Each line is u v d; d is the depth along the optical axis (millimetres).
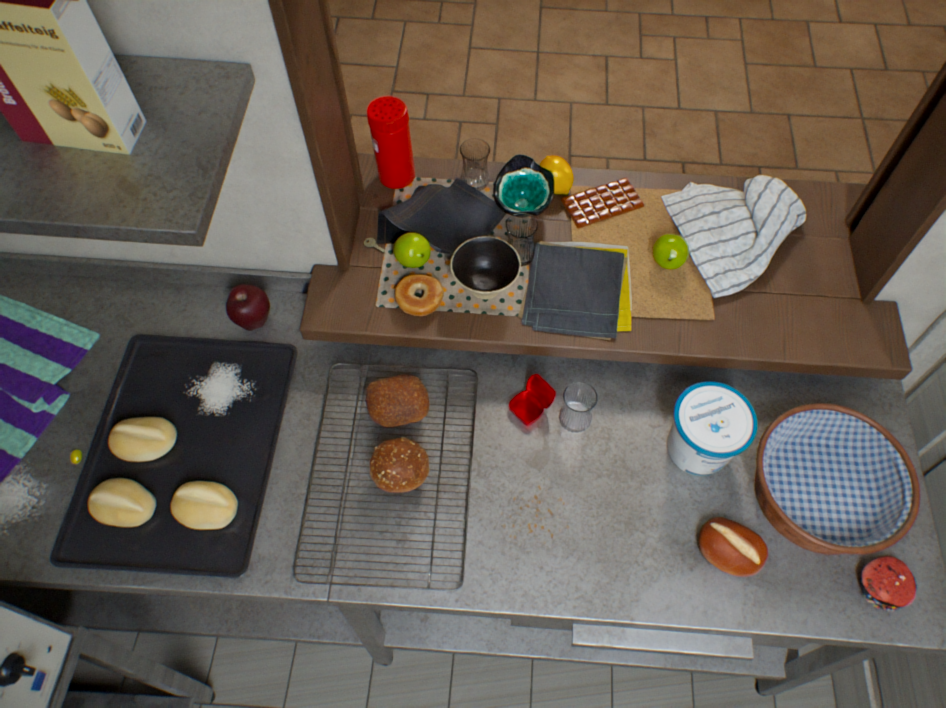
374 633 1669
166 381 1459
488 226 1552
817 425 1381
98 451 1386
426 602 1266
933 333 1540
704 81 3158
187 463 1378
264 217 1400
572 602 1269
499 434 1418
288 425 1421
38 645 1177
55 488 1357
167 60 1102
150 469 1372
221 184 1021
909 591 1249
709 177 1632
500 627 1855
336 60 1312
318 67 1197
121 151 1008
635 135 3001
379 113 1466
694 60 3220
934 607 1274
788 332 1442
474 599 1270
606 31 3304
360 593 1272
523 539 1320
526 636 1846
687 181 1626
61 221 955
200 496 1302
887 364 1410
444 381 1471
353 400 1429
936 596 1283
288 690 1998
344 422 1426
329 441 1407
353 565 1295
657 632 1332
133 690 1996
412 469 1312
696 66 3202
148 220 958
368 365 1467
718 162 2937
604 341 1427
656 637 1328
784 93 3128
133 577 1282
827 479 1371
